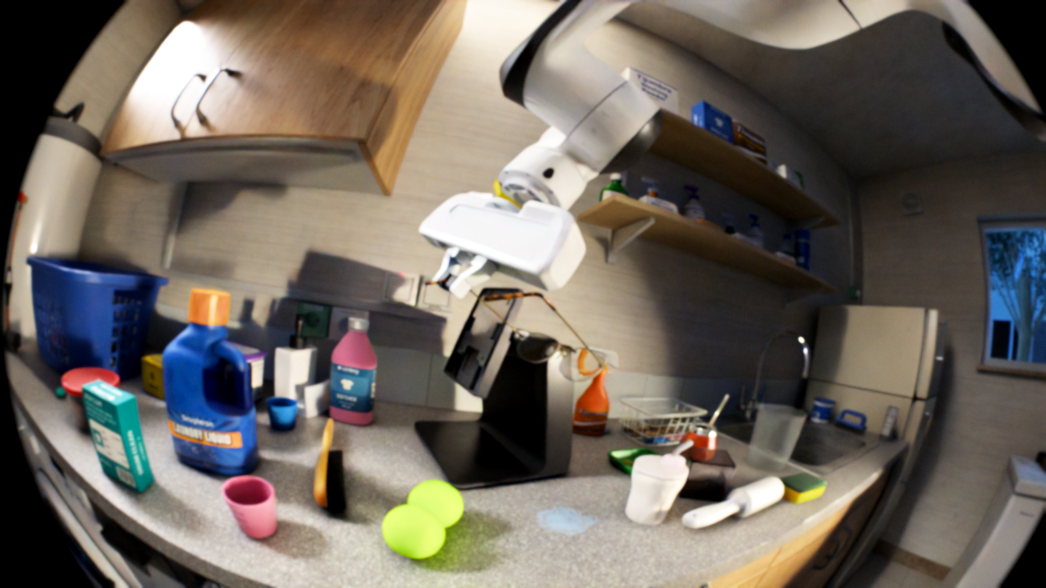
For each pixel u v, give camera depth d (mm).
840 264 1336
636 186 921
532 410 511
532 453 520
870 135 997
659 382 955
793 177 947
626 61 902
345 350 544
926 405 626
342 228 694
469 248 320
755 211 1086
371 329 729
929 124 610
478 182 788
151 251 483
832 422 965
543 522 361
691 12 129
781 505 396
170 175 437
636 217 744
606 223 835
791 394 1193
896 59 429
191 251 547
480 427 654
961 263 758
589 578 255
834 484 441
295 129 377
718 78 1040
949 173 732
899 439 672
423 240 757
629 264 921
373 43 396
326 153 443
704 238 794
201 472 221
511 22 774
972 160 522
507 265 296
